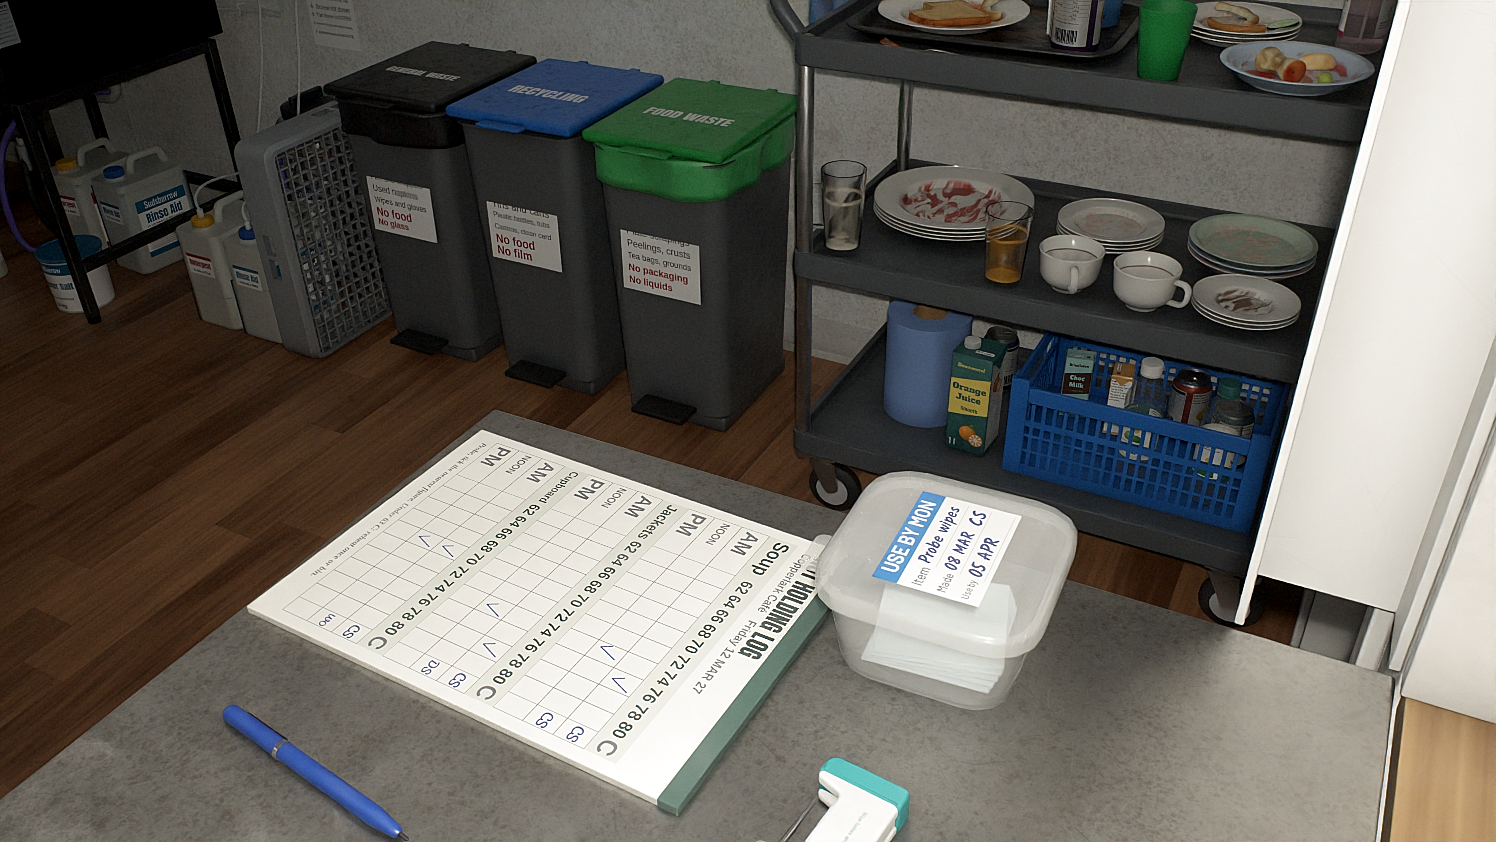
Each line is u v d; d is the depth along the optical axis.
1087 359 2.136
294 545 2.205
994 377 2.040
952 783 0.599
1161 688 0.648
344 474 2.386
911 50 1.709
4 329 2.918
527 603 0.709
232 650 0.689
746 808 0.590
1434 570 0.615
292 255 2.603
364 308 2.845
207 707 0.653
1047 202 2.165
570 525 0.769
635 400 2.544
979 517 0.666
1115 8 1.823
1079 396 2.175
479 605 0.709
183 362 2.766
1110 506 1.991
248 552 2.191
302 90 3.087
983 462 2.102
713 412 2.442
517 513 0.781
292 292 2.656
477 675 0.661
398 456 2.433
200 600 2.086
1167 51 1.613
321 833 0.583
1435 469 0.640
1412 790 0.589
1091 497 2.012
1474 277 0.585
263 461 2.430
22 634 2.025
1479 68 0.541
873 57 1.737
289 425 2.537
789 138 2.322
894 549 0.645
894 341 2.143
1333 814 0.578
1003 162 2.294
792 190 2.545
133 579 2.136
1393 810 0.580
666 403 2.462
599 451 0.845
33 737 1.835
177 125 3.390
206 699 0.658
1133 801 0.588
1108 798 0.589
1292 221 2.097
